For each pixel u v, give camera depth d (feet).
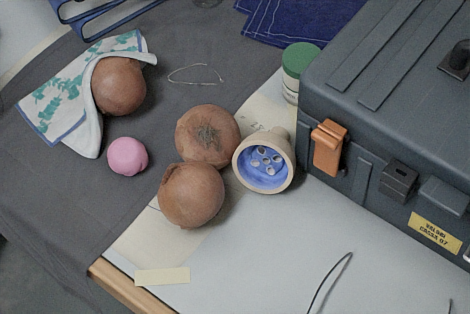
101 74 2.954
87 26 3.305
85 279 2.830
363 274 2.756
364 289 2.725
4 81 3.256
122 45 3.292
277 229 2.860
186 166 2.738
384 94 2.529
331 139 2.552
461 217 2.522
